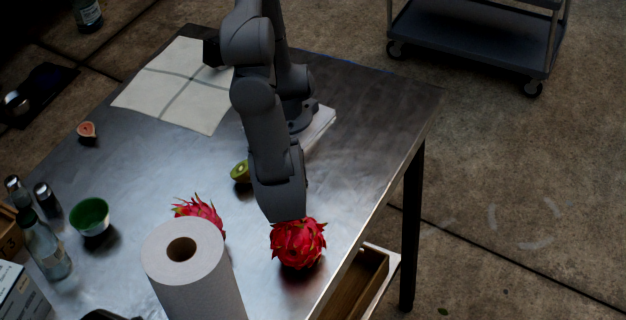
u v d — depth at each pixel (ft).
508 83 9.249
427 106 4.661
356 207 4.073
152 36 10.968
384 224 7.687
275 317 3.576
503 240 7.342
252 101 3.023
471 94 9.148
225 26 2.872
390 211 7.815
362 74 4.981
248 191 4.252
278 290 3.700
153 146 4.641
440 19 9.659
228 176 4.363
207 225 3.095
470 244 7.356
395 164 4.295
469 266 7.149
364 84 4.895
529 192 7.796
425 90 4.786
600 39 9.840
